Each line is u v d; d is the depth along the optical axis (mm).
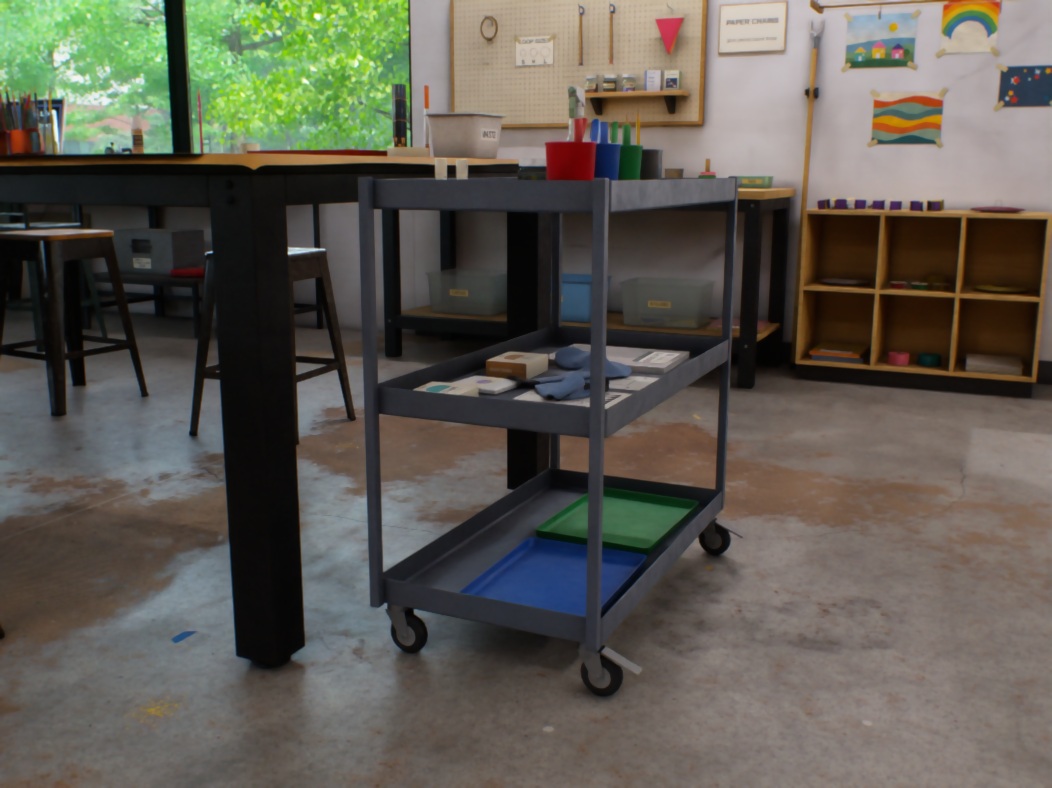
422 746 1624
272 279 1747
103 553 2436
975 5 4255
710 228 4892
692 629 2042
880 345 4500
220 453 3301
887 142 4495
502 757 1594
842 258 4648
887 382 4361
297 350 5186
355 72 10942
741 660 1912
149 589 2228
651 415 3828
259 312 1724
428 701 1763
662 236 4997
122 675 1847
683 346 2410
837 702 1760
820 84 4568
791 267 4767
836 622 2074
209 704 1749
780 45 4602
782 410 3912
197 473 3082
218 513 2724
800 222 4632
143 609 2126
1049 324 4359
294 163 1724
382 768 1563
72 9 21793
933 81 4375
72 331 4261
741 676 1852
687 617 2097
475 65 5214
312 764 1573
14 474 3065
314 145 13926
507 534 2271
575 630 1754
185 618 2085
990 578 2297
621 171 1852
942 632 2028
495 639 1997
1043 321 4367
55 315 3776
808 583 2271
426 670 1872
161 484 2973
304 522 2657
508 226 2735
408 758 1591
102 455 3273
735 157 4782
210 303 3445
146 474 3070
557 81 5049
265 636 1845
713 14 4705
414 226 5559
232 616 2095
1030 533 2584
